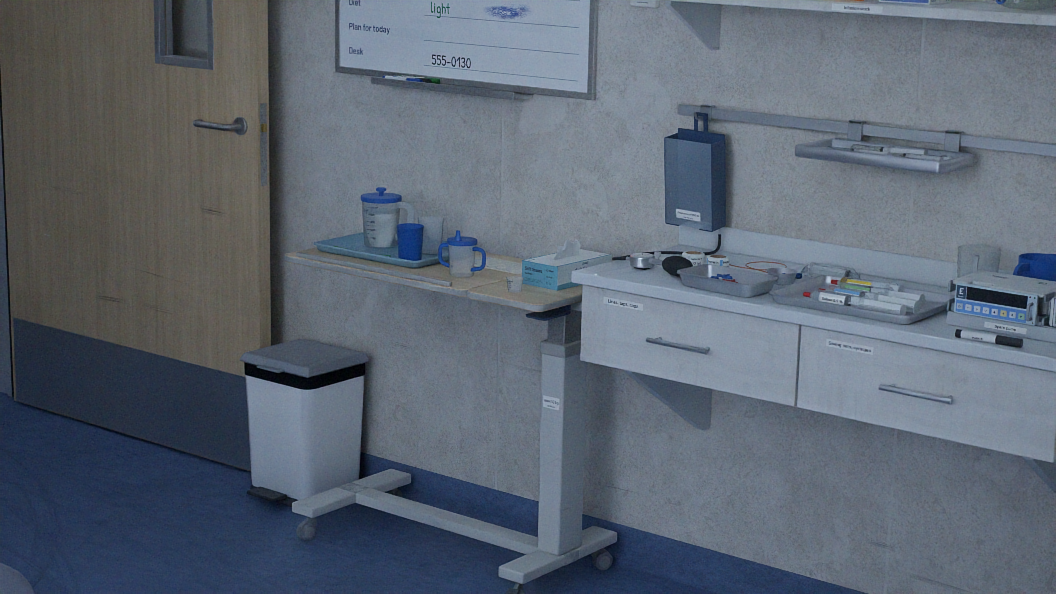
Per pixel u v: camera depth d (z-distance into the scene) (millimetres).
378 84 5051
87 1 5656
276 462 5247
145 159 5606
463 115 4991
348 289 5368
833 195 4325
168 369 5694
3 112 6006
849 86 4254
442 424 5221
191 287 5568
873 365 3834
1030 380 3622
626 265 4336
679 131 4491
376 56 5138
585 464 4920
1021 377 3633
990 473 4189
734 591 4672
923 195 4182
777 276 4151
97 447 5763
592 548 4728
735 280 4148
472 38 4913
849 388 3878
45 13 5792
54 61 5802
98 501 5270
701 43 4485
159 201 5597
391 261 4740
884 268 4257
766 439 4550
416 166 5127
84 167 5794
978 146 4038
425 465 5288
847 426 4401
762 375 4007
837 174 4310
